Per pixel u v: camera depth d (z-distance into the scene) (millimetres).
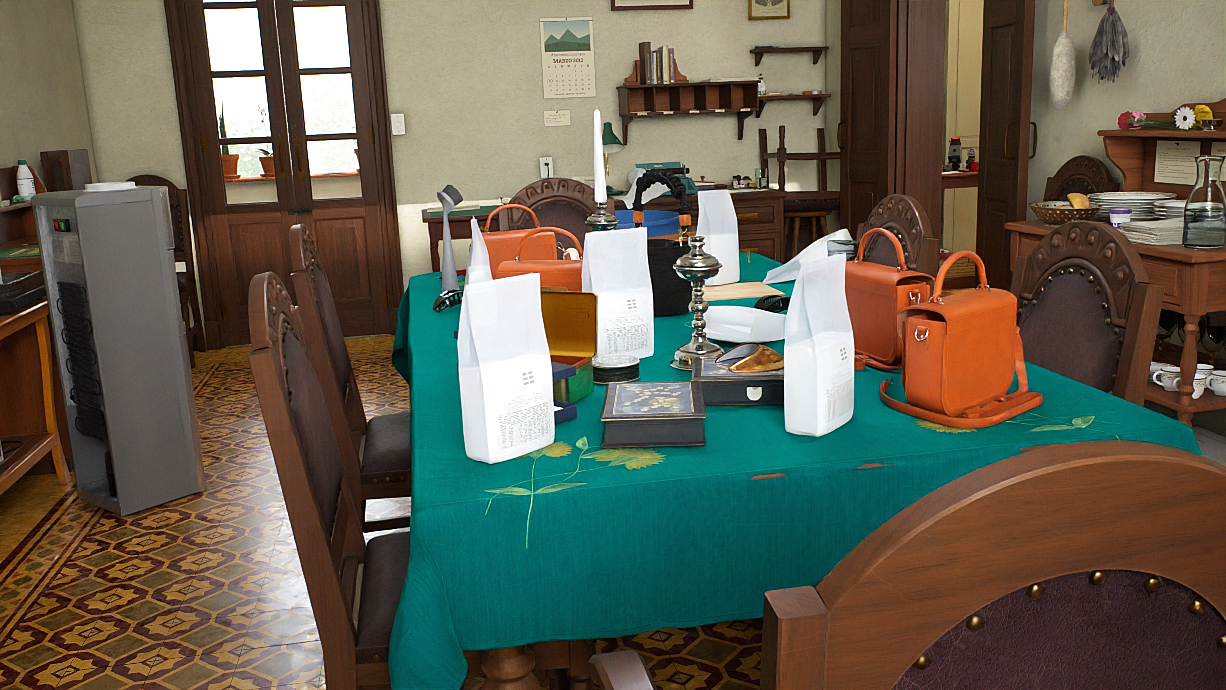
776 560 1416
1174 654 752
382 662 1629
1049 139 4171
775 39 6255
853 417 1615
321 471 1645
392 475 2433
